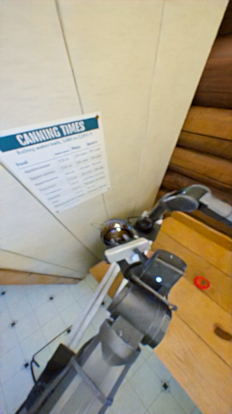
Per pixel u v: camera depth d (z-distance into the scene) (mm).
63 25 173
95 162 364
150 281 226
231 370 412
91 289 1290
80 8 170
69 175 345
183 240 718
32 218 381
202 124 433
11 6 144
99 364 146
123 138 361
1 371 959
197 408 825
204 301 532
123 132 347
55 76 201
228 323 485
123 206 677
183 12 235
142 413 821
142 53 244
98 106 267
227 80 336
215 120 406
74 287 1308
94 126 290
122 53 228
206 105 411
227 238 627
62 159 302
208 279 585
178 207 376
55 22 167
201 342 455
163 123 409
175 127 456
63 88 216
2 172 253
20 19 152
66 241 598
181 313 510
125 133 353
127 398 860
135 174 525
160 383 895
